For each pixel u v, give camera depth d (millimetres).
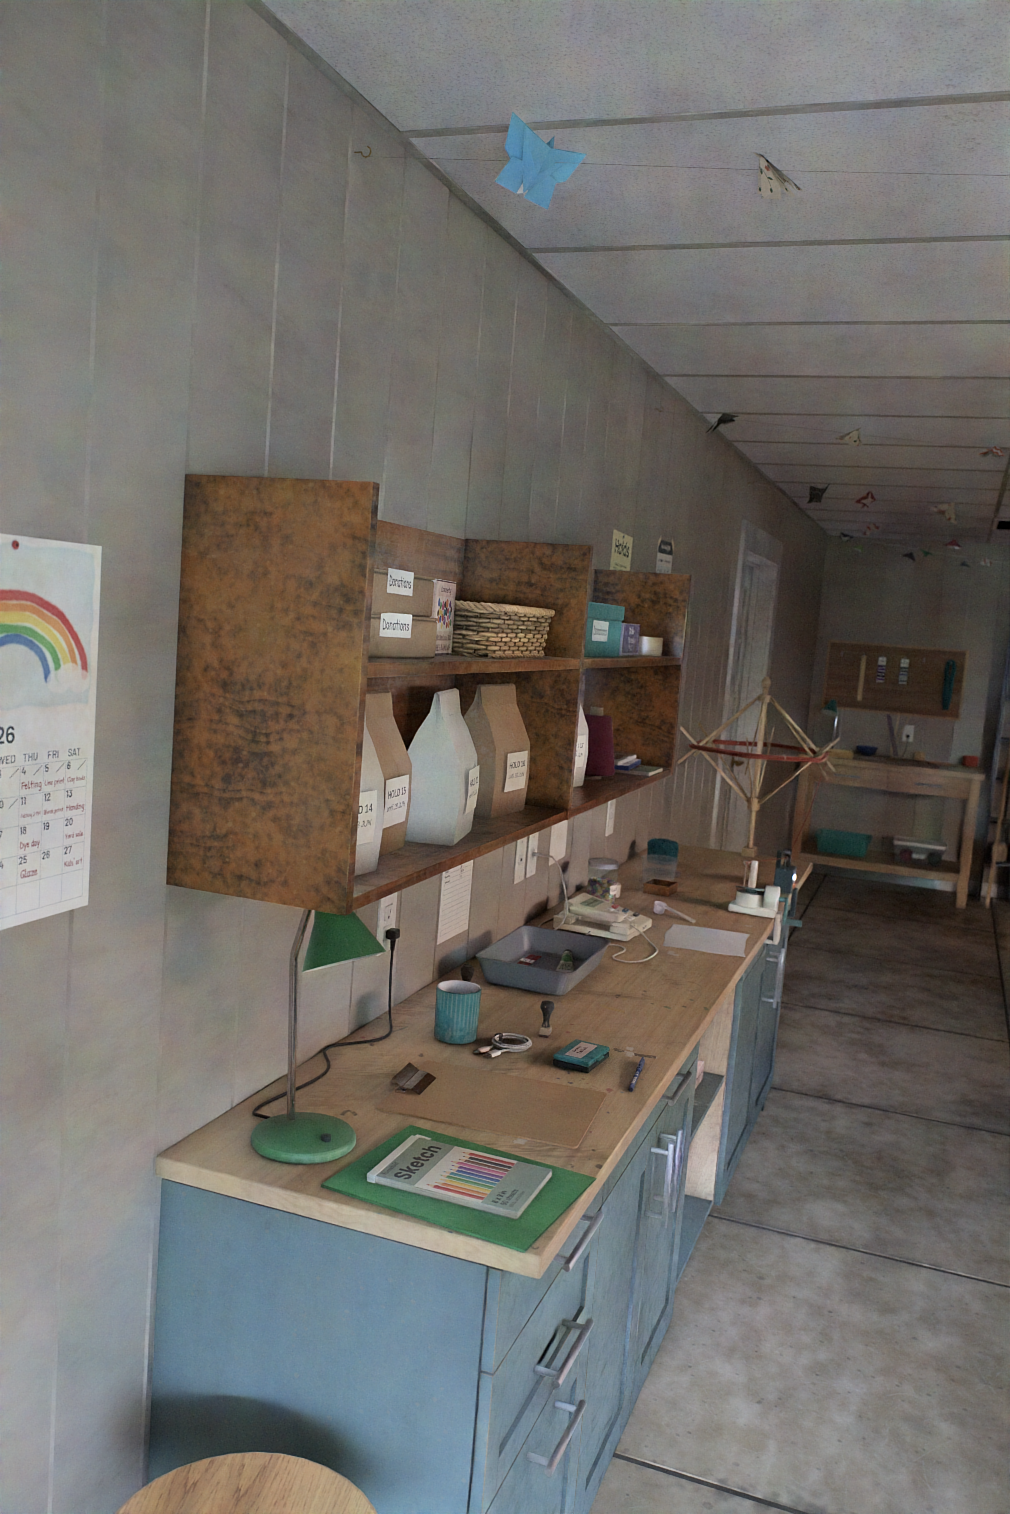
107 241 1383
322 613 1515
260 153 1644
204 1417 1682
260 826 1572
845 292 2670
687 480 4292
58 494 1356
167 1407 1702
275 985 1941
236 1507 1391
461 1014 2188
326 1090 1945
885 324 2895
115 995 1555
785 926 4157
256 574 1543
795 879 3961
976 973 6447
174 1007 1682
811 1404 2695
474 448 2454
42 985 1423
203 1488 1417
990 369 3278
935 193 2050
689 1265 3245
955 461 4904
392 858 1820
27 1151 1431
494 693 2283
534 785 2438
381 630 1667
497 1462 1586
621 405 3408
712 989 2663
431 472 2274
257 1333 1640
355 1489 1434
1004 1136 4286
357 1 1553
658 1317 2680
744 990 3347
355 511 1488
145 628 1528
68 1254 1525
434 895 2524
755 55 1615
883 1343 2953
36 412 1310
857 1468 2497
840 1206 3654
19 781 1345
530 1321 1660
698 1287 3140
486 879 2810
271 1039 1948
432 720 1943
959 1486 2467
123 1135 1605
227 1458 1469
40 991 1421
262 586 1541
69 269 1332
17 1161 1417
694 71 1674
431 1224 1546
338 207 1851
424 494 2256
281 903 1570
